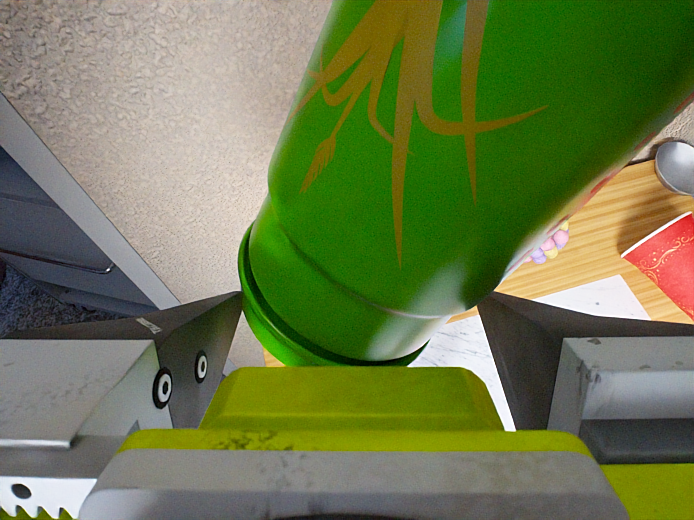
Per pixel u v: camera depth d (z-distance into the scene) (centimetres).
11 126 32.4
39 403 6.8
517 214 8.2
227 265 54.6
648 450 6.8
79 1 26.9
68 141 34.7
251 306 12.5
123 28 28.9
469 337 45.6
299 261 10.8
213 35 31.0
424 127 7.4
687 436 7.1
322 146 8.8
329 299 10.8
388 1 7.0
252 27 31.2
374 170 8.2
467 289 10.0
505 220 8.3
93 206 41.0
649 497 6.1
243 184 43.9
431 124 7.3
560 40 6.0
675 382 7.2
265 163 42.3
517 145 7.1
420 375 5.3
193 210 45.0
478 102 6.8
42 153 34.9
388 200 8.4
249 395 5.0
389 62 7.3
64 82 30.8
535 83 6.4
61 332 9.4
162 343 8.9
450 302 10.2
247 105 36.5
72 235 76.7
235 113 36.8
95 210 41.4
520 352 10.5
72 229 74.4
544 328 9.1
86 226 42.8
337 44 8.2
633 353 7.7
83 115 33.3
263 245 11.9
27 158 34.9
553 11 5.8
